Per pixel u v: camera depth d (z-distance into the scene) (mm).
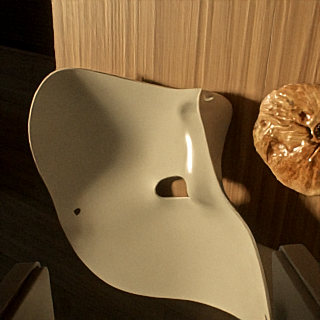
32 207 1779
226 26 240
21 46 1496
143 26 270
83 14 294
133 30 275
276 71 232
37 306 106
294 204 251
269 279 1231
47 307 114
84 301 1787
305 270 98
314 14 212
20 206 1826
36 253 1874
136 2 267
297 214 252
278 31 225
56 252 1786
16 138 1688
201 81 260
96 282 1698
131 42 279
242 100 249
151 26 267
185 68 263
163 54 268
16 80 1575
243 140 257
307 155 220
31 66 1505
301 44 220
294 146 223
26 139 1654
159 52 270
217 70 251
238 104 251
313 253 255
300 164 224
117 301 1662
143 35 272
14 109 1636
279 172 236
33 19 1421
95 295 1730
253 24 231
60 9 304
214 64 251
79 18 297
